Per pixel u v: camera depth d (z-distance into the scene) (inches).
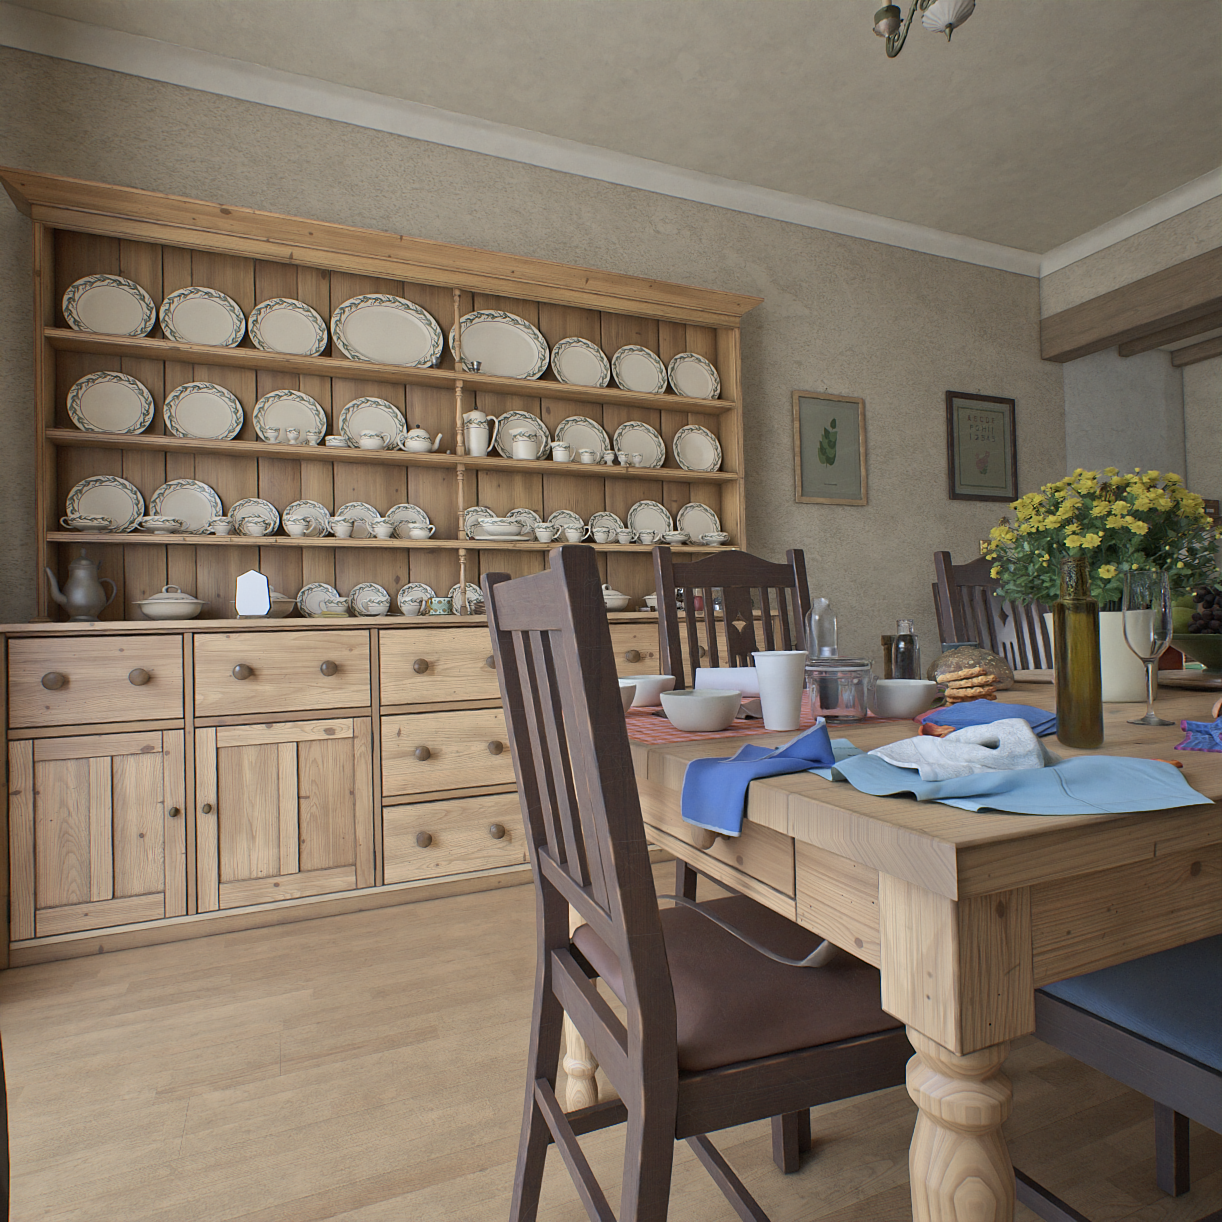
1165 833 24.92
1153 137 134.85
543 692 38.52
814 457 154.10
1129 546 51.23
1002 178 146.36
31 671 87.22
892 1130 55.05
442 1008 74.35
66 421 103.41
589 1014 38.57
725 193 146.67
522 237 131.33
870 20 106.87
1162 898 27.98
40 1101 61.01
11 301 102.63
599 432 133.59
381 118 121.84
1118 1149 52.53
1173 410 201.17
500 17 104.74
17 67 103.56
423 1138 55.44
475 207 128.19
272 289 114.00
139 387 105.84
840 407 157.04
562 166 134.16
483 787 107.36
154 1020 73.41
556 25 106.37
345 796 100.60
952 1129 24.55
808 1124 53.09
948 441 168.35
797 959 40.11
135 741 91.03
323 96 117.86
